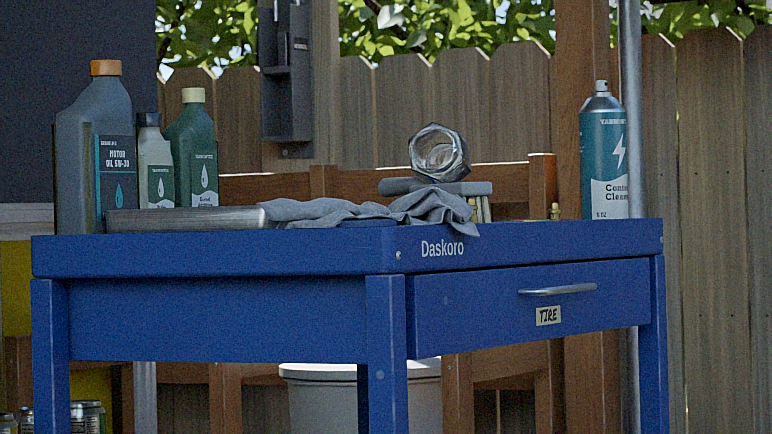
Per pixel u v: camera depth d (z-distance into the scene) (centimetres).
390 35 671.3
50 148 359.7
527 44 434.9
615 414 410.6
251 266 220.3
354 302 217.9
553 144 431.9
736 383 412.1
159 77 485.2
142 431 387.9
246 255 220.6
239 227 224.7
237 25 785.5
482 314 230.6
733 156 411.8
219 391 404.1
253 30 677.6
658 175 420.1
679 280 418.2
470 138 442.0
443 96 445.2
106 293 234.9
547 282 246.4
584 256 256.1
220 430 404.1
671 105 418.4
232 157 473.9
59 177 236.4
